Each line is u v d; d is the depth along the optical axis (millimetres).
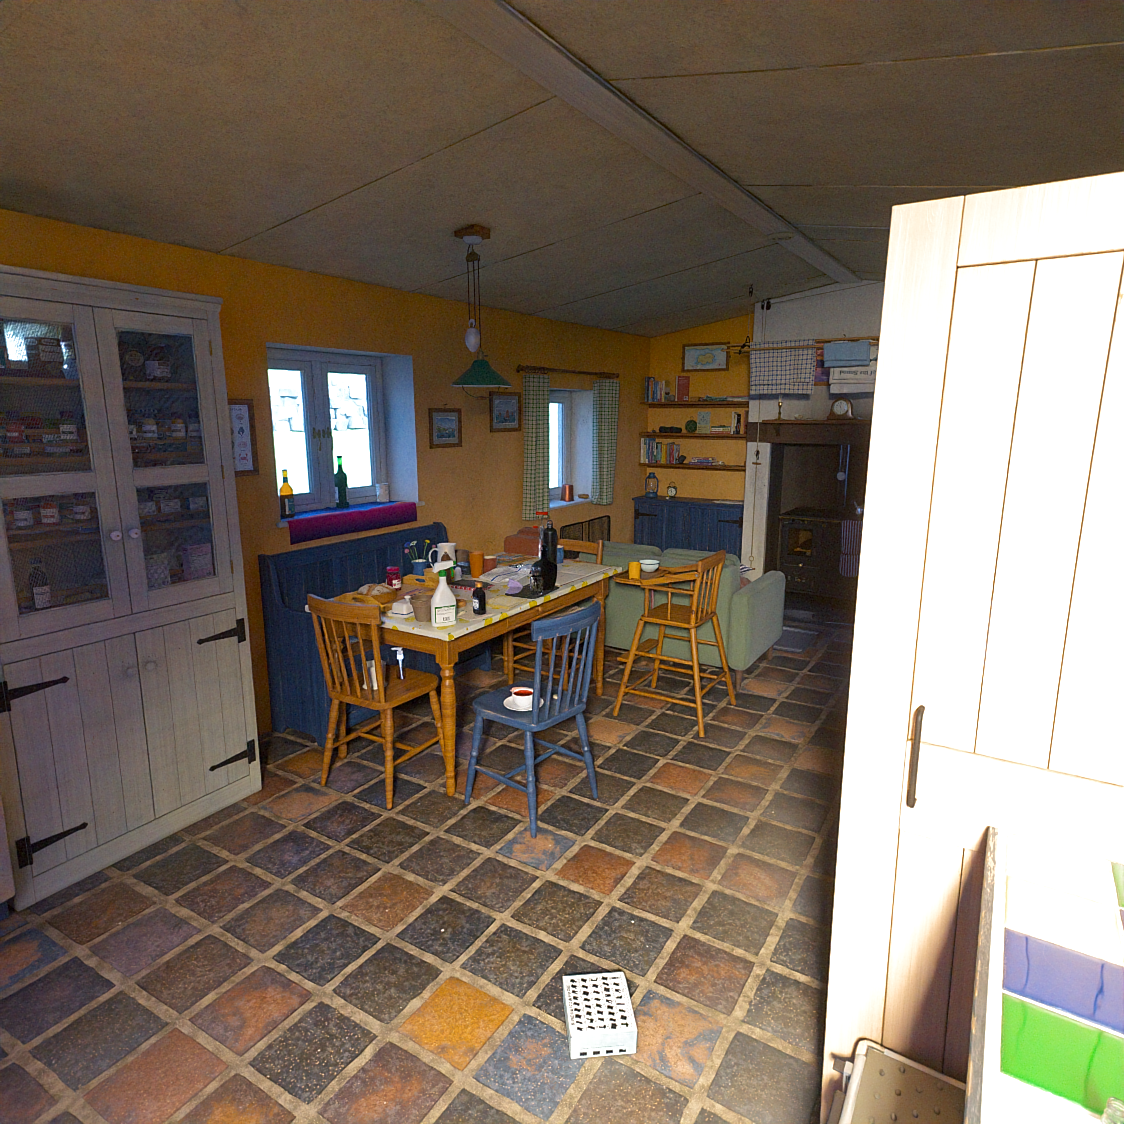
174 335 2972
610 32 1894
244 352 3468
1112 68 1751
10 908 2507
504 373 5177
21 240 2698
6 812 2419
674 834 2893
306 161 2544
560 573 3958
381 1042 1965
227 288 3367
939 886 1390
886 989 1481
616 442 6435
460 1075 1870
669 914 2442
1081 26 1581
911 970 1446
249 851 2795
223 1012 2065
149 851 2800
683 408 7020
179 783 2908
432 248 3605
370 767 3426
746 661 4273
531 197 3123
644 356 7012
